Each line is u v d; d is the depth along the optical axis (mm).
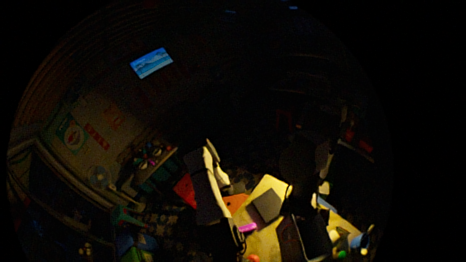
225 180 527
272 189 554
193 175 272
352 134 308
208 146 304
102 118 1434
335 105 120
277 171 1354
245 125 2241
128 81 1400
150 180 2050
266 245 420
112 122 1574
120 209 1496
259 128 1995
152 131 2077
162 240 1515
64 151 1144
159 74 1629
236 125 2380
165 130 2164
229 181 586
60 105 764
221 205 226
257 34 1967
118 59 1056
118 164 1929
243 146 1913
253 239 469
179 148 2130
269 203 521
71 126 1098
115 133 1687
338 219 266
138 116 1807
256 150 1729
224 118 2364
